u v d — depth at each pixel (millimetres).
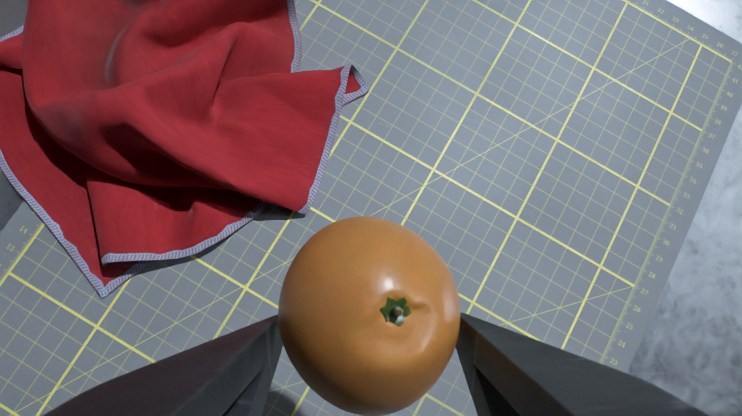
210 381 92
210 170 223
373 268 113
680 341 255
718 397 251
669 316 257
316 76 253
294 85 251
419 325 113
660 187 267
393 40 271
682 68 283
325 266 116
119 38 234
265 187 235
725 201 272
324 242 122
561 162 266
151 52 239
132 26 232
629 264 258
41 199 239
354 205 252
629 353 249
